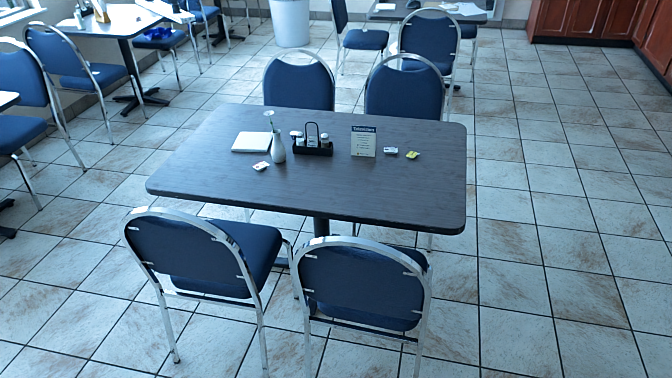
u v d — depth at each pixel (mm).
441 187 1676
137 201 2888
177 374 1912
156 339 2055
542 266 2357
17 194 2982
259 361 1952
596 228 2581
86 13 3655
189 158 1881
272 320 2123
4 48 3170
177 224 1406
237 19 6069
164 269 1632
